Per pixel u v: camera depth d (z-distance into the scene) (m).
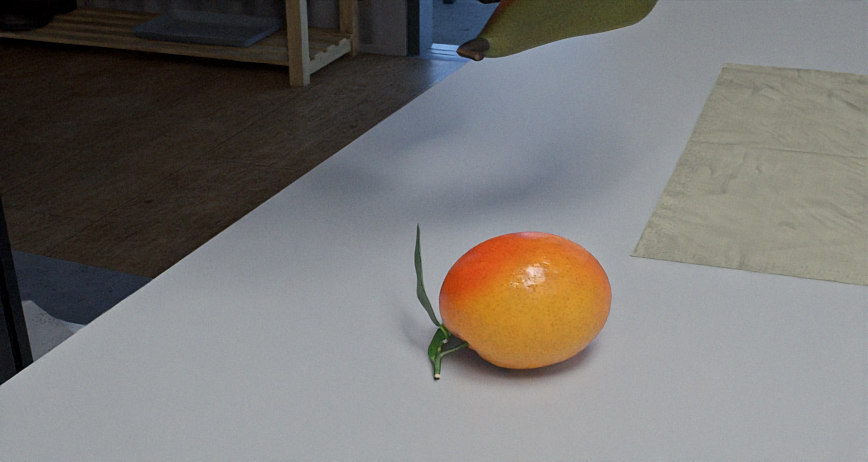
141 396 0.583
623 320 0.652
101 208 2.354
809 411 0.572
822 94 0.986
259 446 0.547
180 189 2.437
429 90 0.991
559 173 0.835
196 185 2.456
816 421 0.565
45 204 2.370
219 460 0.537
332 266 0.708
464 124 0.920
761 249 0.728
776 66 1.055
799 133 0.905
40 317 0.972
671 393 0.587
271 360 0.614
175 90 2.986
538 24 0.628
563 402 0.580
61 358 0.614
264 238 0.741
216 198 2.398
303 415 0.570
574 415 0.570
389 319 0.652
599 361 0.614
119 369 0.605
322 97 2.940
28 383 0.593
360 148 0.875
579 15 0.626
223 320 0.651
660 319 0.653
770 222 0.762
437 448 0.546
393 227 0.756
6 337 0.942
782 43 1.119
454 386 0.593
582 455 0.542
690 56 1.079
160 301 0.669
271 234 0.746
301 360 0.614
